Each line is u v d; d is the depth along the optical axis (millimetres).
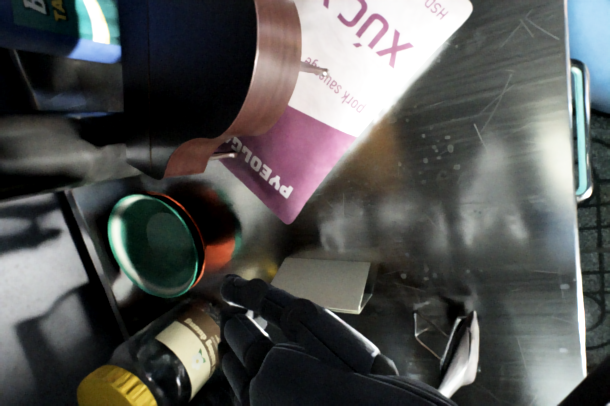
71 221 349
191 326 328
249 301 188
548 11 207
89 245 337
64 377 324
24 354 297
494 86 228
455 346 240
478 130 238
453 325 262
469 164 247
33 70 306
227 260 348
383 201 276
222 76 153
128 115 215
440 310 287
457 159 248
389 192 272
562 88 216
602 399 94
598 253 935
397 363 316
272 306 180
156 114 194
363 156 271
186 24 161
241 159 283
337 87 231
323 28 222
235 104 151
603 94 726
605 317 976
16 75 320
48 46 252
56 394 316
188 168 214
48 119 212
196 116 171
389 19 213
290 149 258
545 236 244
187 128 178
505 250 256
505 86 226
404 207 272
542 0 207
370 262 295
